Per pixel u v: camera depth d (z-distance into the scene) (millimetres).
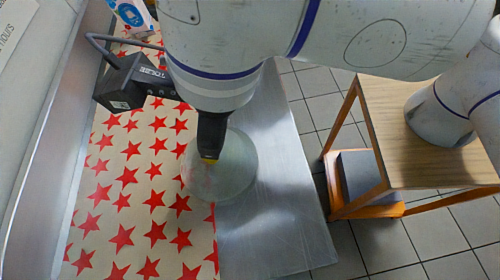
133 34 739
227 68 173
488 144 402
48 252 406
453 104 494
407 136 604
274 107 552
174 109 569
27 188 393
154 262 397
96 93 229
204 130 262
